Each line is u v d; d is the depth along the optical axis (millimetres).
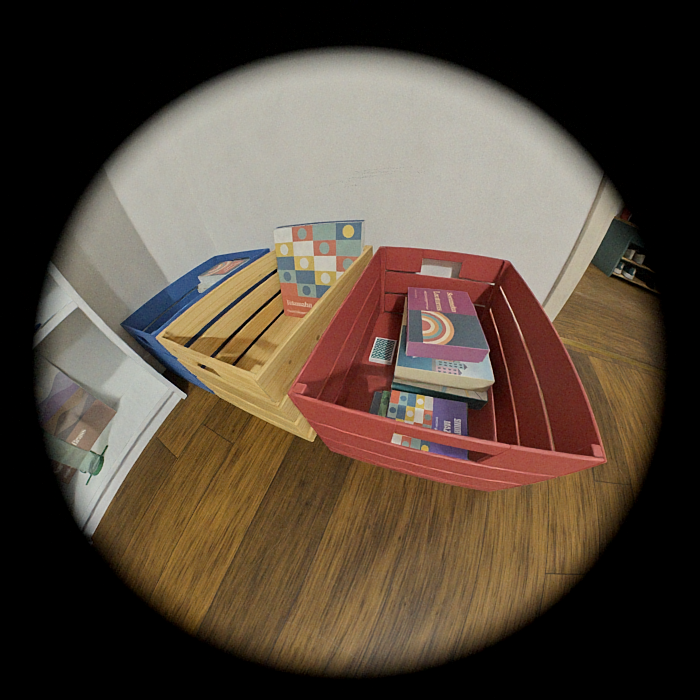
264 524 317
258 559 272
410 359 390
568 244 314
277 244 569
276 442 435
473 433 364
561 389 195
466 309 413
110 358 445
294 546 290
